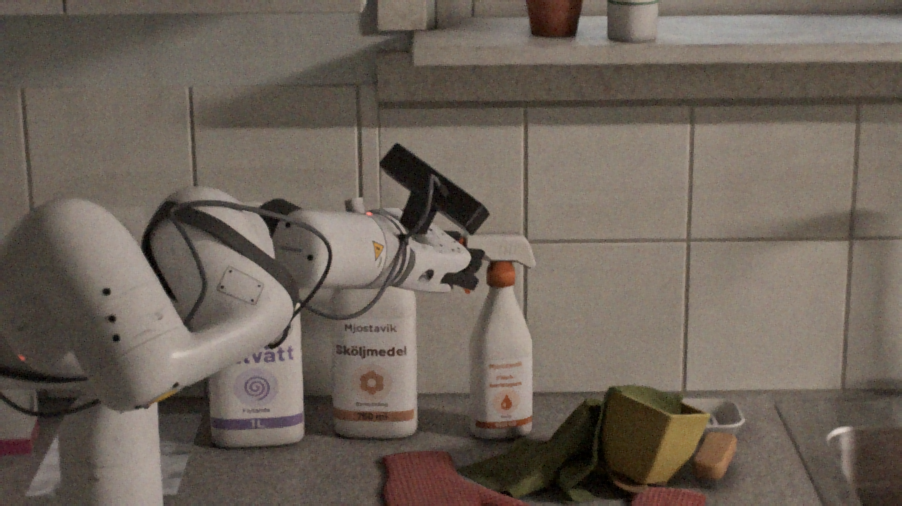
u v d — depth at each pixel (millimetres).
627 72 2132
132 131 2154
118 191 2176
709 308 2226
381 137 2159
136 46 2128
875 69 2133
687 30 2103
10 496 1972
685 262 2210
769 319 2231
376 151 2164
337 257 1659
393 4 2105
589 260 2206
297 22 2121
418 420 2174
